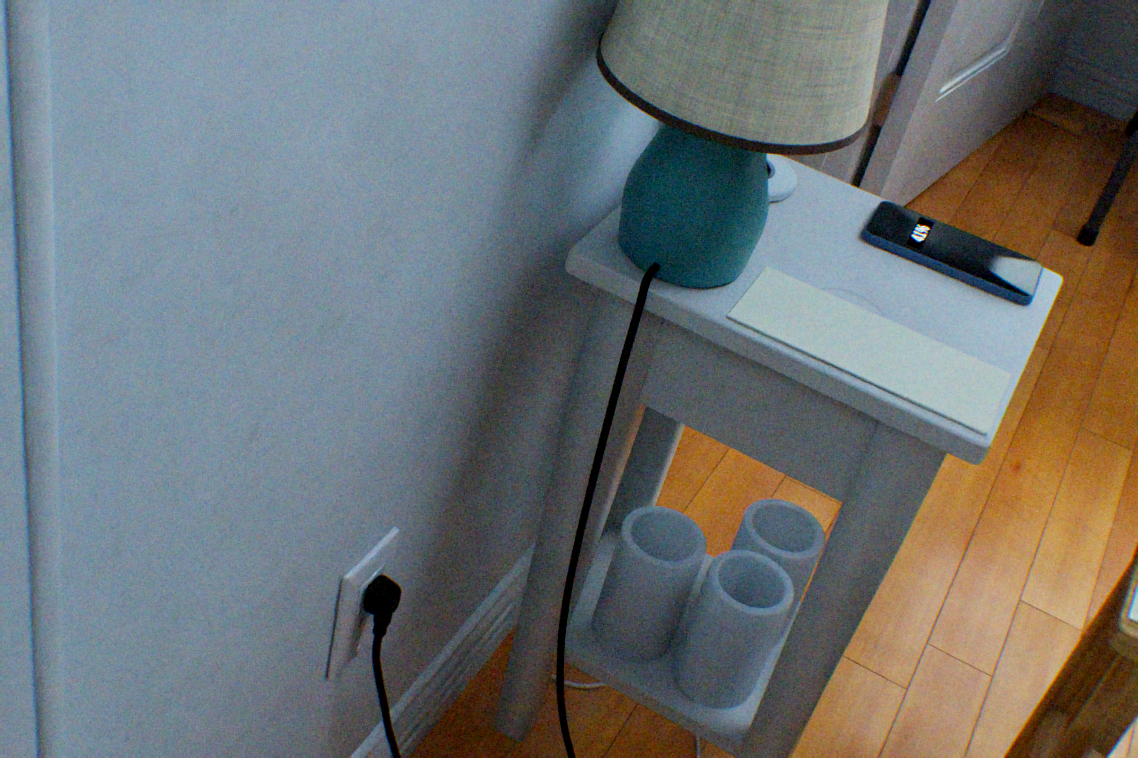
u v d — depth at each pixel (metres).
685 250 0.989
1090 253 2.495
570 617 1.301
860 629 1.608
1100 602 1.736
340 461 0.895
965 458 0.949
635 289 1.011
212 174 0.616
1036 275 1.126
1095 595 1.745
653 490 1.393
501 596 1.410
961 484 1.869
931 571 1.715
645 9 0.892
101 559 0.678
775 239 1.101
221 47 0.580
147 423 0.660
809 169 1.212
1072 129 2.910
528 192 0.986
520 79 0.882
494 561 1.359
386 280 0.834
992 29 2.360
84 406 0.606
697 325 1.000
